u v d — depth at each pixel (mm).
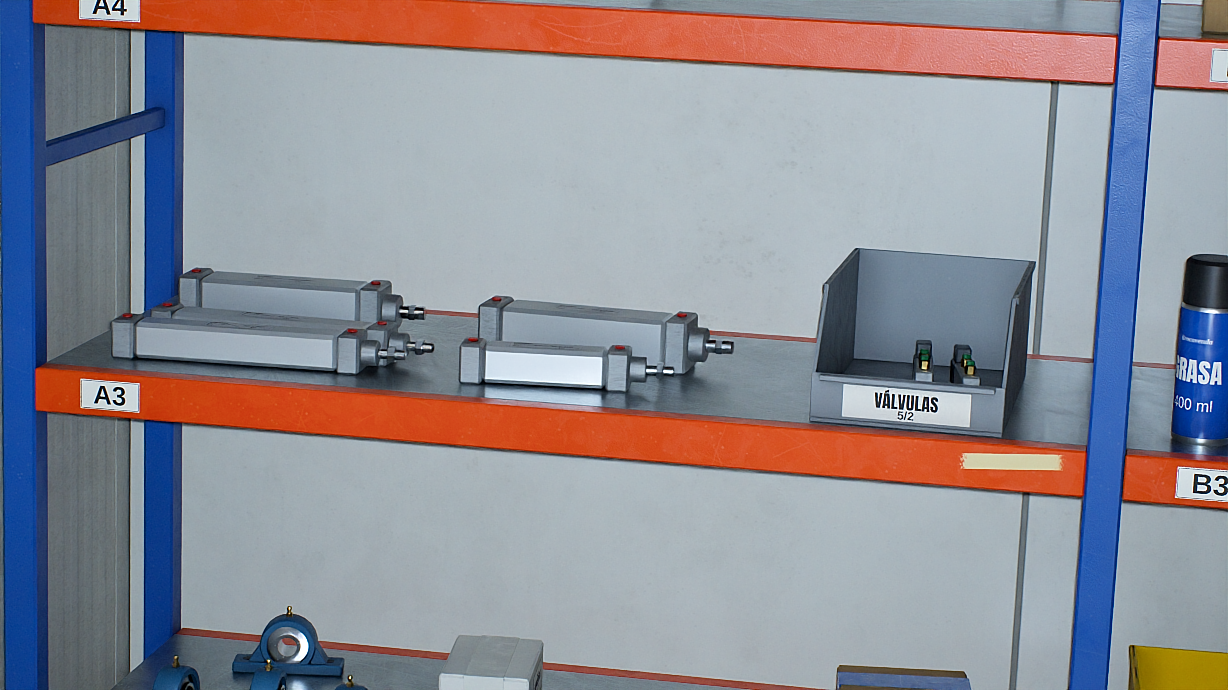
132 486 3783
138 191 3697
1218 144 3418
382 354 3134
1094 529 2912
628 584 3676
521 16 2919
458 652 3394
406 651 3612
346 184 3640
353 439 3709
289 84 3628
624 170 3566
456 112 3593
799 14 2921
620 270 3593
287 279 3355
